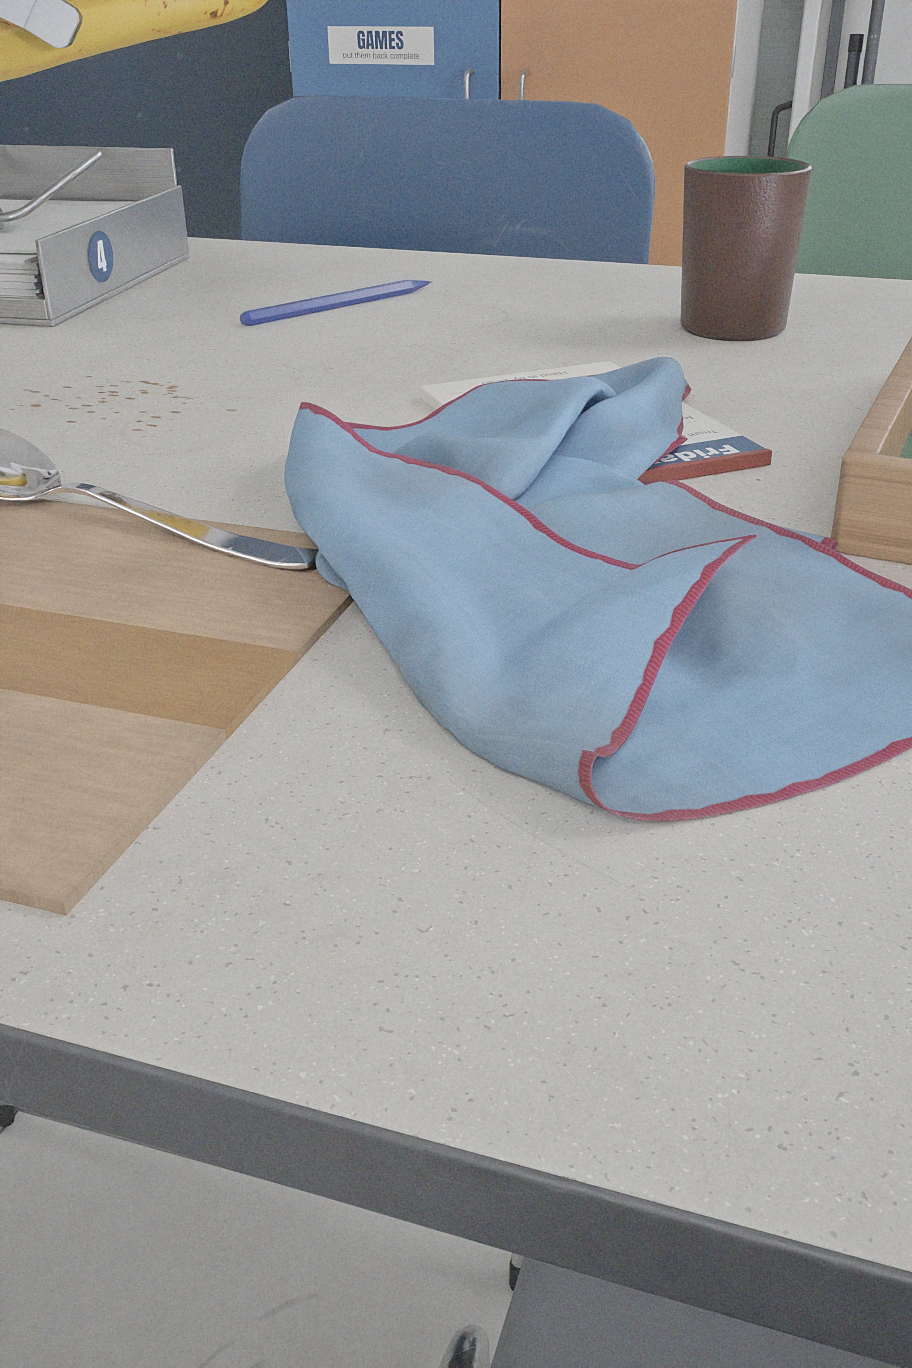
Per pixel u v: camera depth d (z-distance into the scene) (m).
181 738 0.353
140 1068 0.256
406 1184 0.244
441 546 0.428
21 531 0.480
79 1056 0.260
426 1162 0.239
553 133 1.089
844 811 0.326
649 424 0.536
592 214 1.098
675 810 0.325
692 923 0.290
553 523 0.457
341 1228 1.065
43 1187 1.105
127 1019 0.266
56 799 0.328
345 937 0.287
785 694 0.372
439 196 1.139
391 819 0.325
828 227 1.223
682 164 2.188
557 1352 0.504
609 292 0.811
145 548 0.465
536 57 2.178
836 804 0.329
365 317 0.765
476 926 0.290
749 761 0.344
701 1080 0.250
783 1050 0.256
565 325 0.743
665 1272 0.232
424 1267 1.033
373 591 0.396
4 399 0.634
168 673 0.384
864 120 1.187
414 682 0.368
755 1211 0.224
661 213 2.237
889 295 0.795
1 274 0.762
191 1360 0.968
